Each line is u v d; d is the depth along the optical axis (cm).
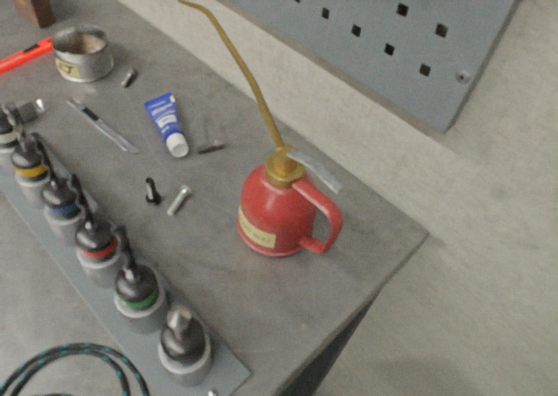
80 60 58.7
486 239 46.3
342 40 42.4
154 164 53.1
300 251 47.1
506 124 38.1
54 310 40.8
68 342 39.0
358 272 46.1
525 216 41.4
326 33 43.4
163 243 46.3
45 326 39.7
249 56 59.4
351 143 53.8
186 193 49.8
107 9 73.8
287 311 42.7
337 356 81.3
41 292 41.8
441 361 63.8
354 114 50.9
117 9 74.1
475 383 60.6
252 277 44.7
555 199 38.3
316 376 87.2
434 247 52.7
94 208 47.6
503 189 41.7
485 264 48.1
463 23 33.1
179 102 60.4
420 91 39.1
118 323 39.9
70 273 42.6
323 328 41.9
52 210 40.2
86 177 51.0
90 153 53.3
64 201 39.9
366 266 46.6
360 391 90.5
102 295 41.5
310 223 44.4
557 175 37.1
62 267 42.9
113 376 37.6
